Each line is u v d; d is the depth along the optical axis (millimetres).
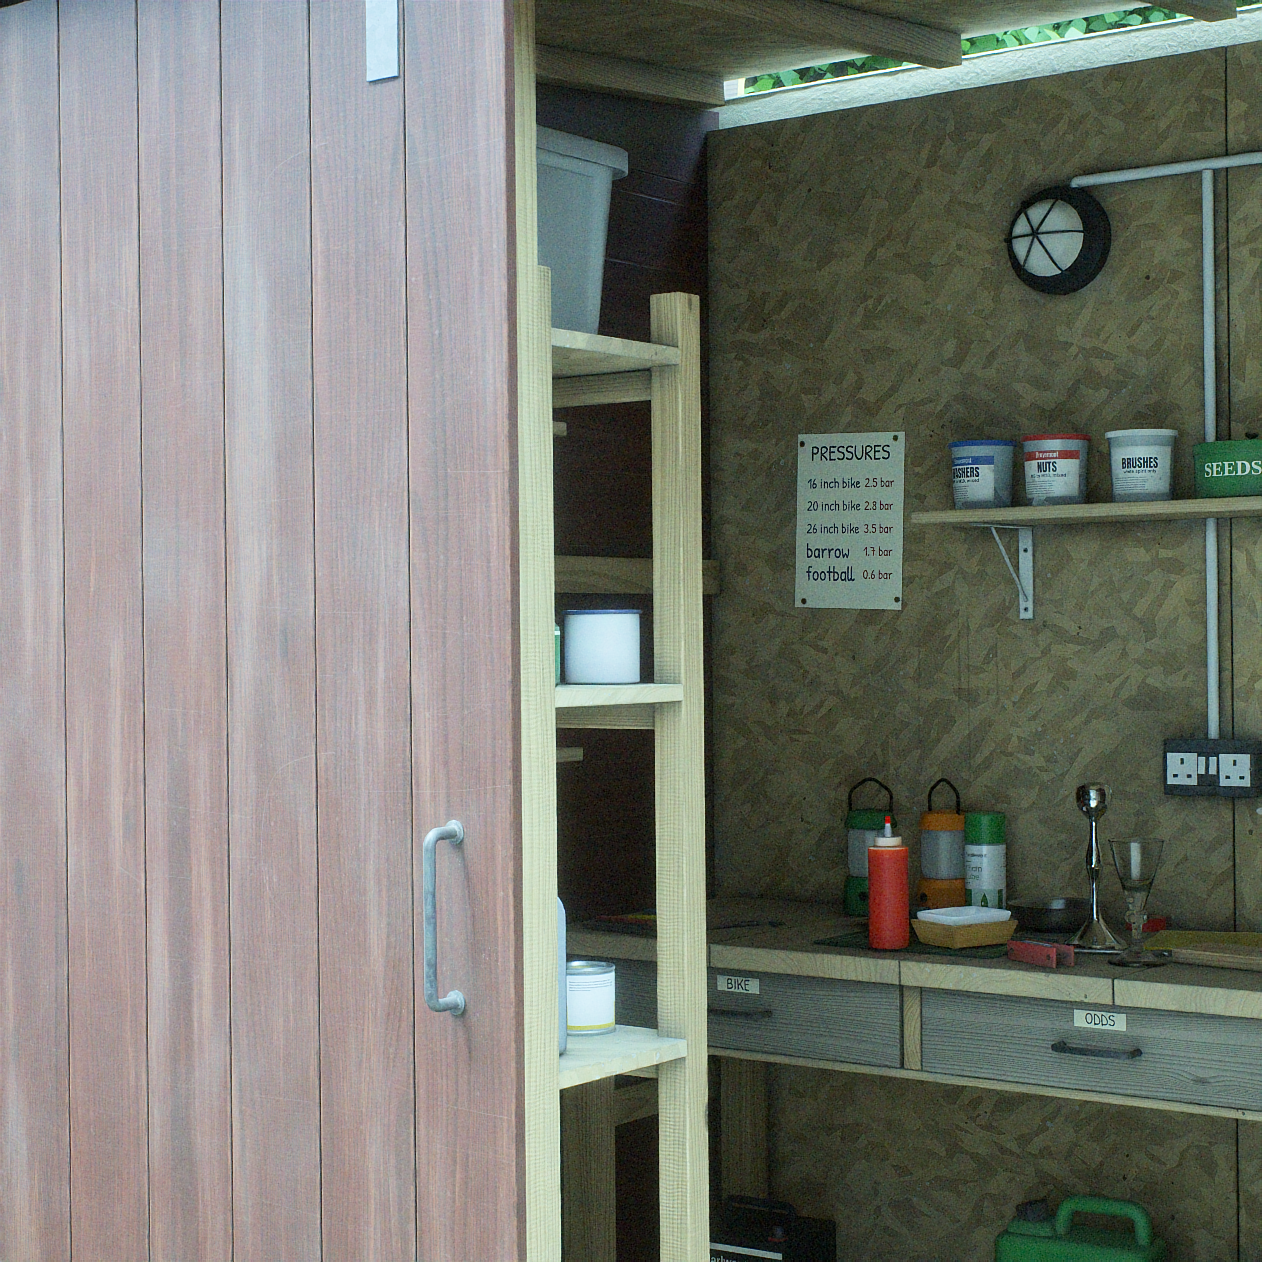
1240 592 3556
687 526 2509
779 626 4054
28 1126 2572
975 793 3828
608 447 3901
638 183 3976
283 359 2332
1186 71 3603
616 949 3592
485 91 2173
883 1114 3935
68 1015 2534
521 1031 2168
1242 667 3555
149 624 2451
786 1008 3443
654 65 3938
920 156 3882
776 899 4049
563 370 2551
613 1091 3704
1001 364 3795
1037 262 3666
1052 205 3646
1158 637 3636
